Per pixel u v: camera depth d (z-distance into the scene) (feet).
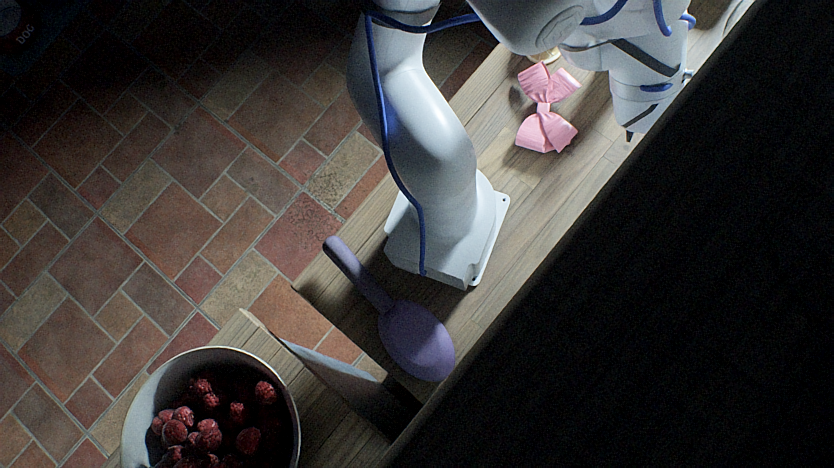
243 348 2.904
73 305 6.313
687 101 0.521
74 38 7.102
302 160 6.356
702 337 0.475
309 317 5.953
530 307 0.498
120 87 6.861
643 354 0.478
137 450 2.605
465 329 2.787
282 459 2.597
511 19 1.530
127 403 5.991
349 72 2.149
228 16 6.893
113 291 6.290
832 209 0.485
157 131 6.665
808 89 0.510
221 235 6.278
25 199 6.688
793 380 0.459
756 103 0.513
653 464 0.459
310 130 6.424
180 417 2.603
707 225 0.494
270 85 6.614
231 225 6.289
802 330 0.467
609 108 2.943
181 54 6.857
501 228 2.875
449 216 2.374
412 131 2.040
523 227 2.862
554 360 0.486
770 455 0.450
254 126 6.523
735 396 0.462
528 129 2.906
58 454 5.962
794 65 0.516
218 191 6.399
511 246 2.849
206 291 6.156
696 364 0.471
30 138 6.860
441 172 2.027
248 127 6.530
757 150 0.503
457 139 2.042
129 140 6.685
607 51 2.187
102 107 6.831
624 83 2.276
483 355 0.494
